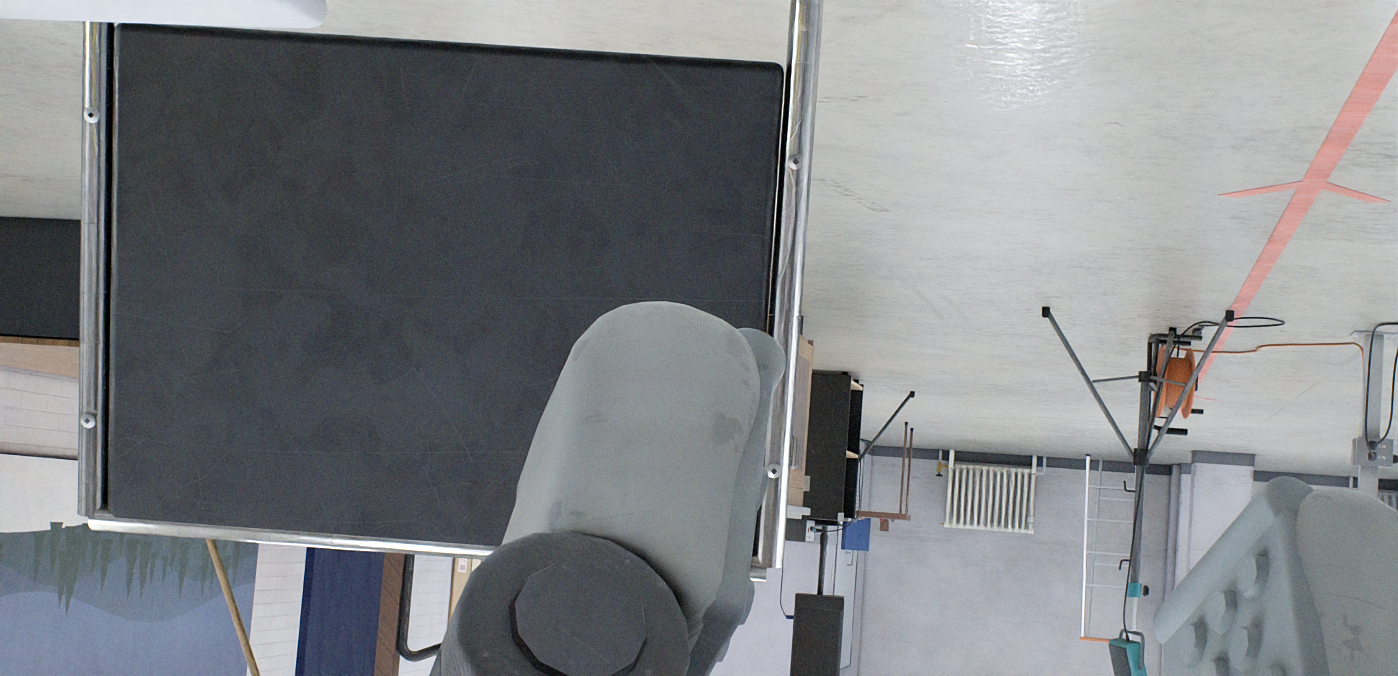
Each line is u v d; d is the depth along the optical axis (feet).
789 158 3.386
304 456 3.527
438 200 3.438
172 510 3.558
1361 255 17.398
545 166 3.418
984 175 14.925
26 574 27.122
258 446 3.529
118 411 3.534
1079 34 10.620
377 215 3.449
